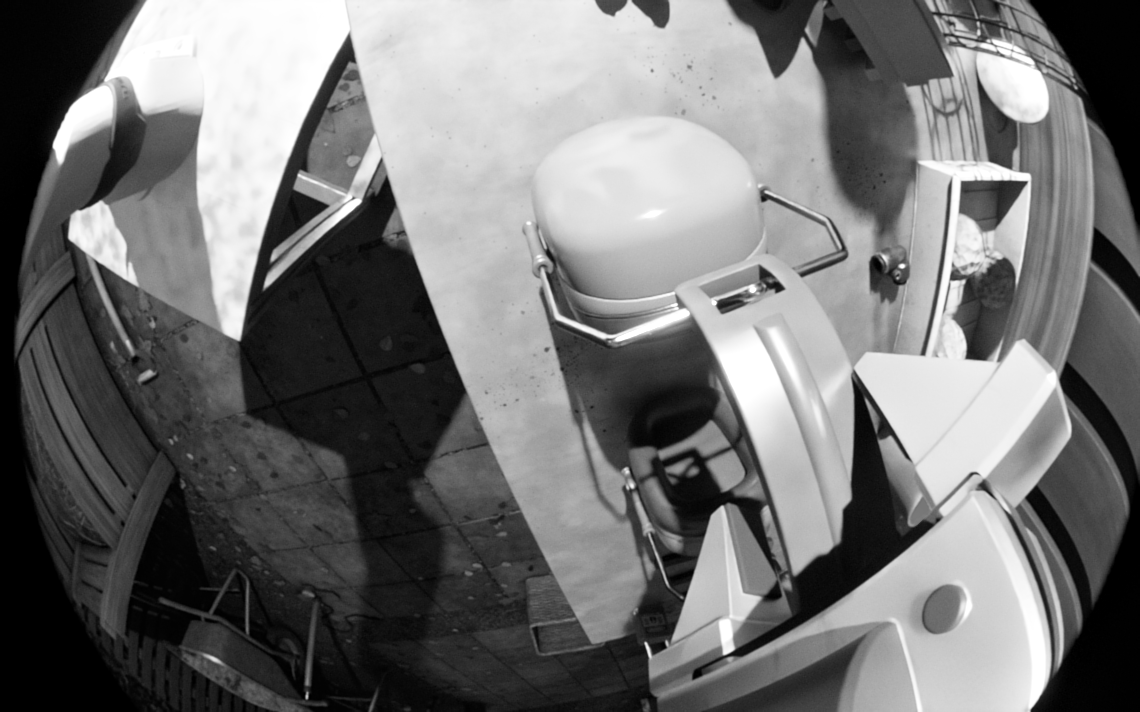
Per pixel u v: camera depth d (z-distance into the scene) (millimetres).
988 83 189
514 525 1635
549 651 1877
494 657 2372
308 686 1285
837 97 211
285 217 902
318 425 1235
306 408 1195
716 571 97
